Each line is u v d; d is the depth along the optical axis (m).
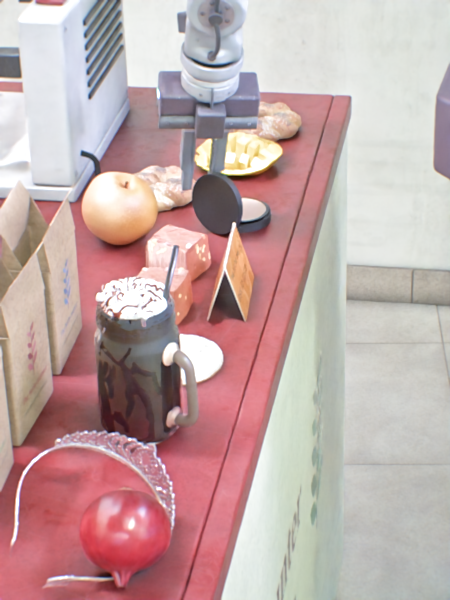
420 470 2.994
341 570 2.741
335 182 2.115
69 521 1.376
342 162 2.195
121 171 2.013
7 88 2.273
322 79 3.342
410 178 3.418
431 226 3.466
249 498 1.490
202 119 1.731
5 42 3.425
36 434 1.495
